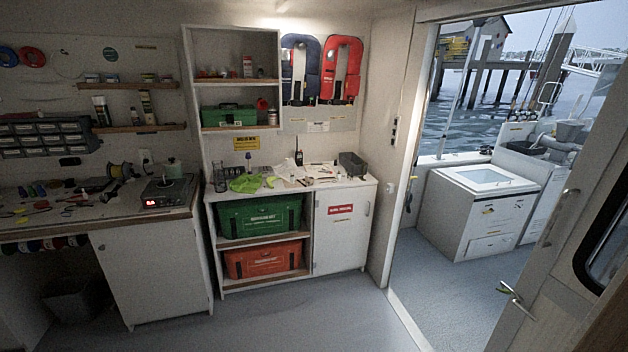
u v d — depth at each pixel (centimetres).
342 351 167.1
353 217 198.4
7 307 149.5
